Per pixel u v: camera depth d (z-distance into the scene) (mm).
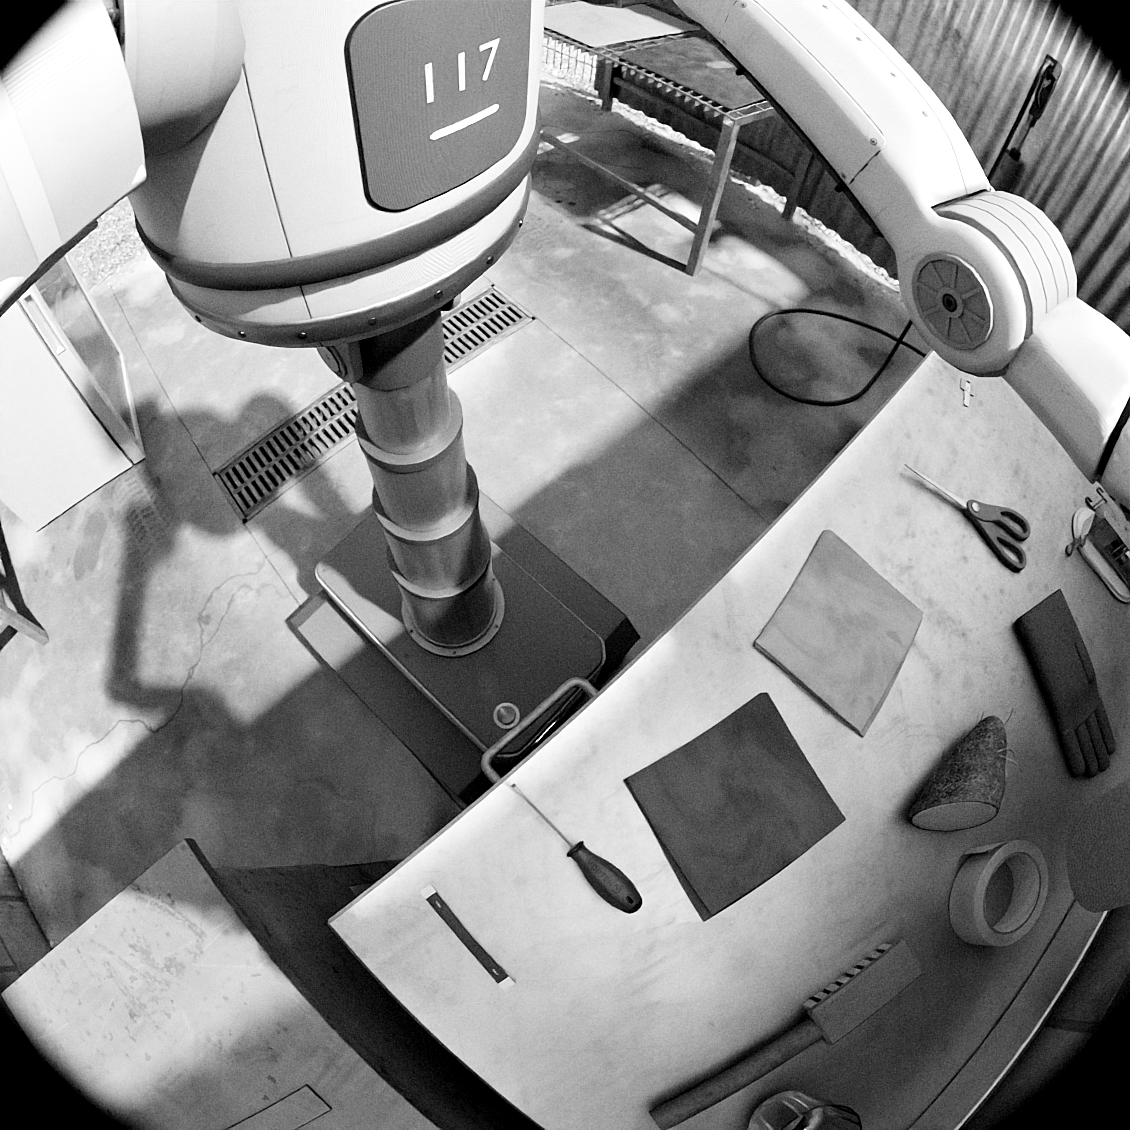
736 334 1930
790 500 1695
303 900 630
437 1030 438
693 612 611
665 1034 446
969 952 469
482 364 1816
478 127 331
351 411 1746
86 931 394
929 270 307
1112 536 636
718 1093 393
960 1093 371
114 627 1427
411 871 499
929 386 757
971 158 289
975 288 282
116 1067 334
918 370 767
